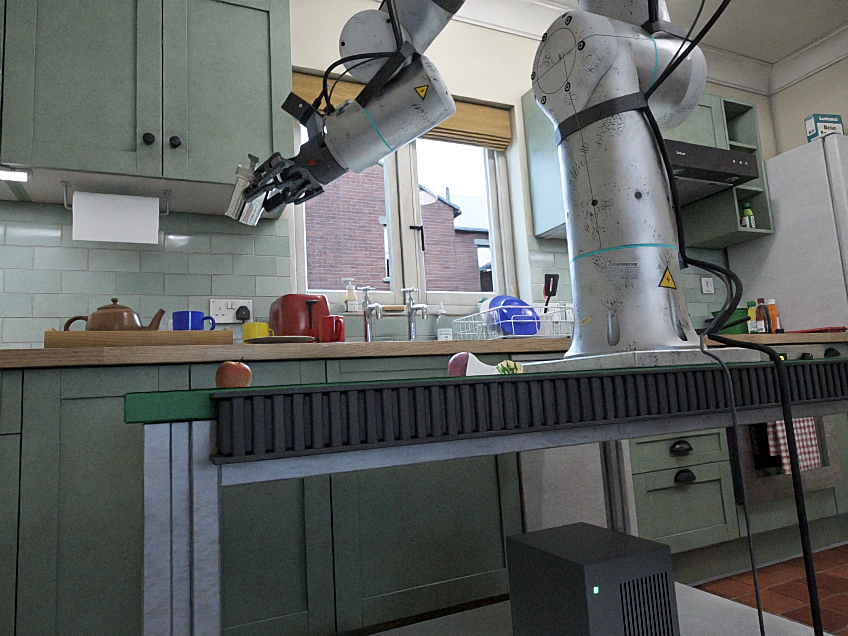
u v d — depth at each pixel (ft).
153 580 1.153
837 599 6.092
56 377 4.236
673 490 6.577
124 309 4.972
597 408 1.530
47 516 4.091
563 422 1.476
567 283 8.745
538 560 3.532
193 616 1.175
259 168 2.932
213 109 5.887
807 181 8.956
